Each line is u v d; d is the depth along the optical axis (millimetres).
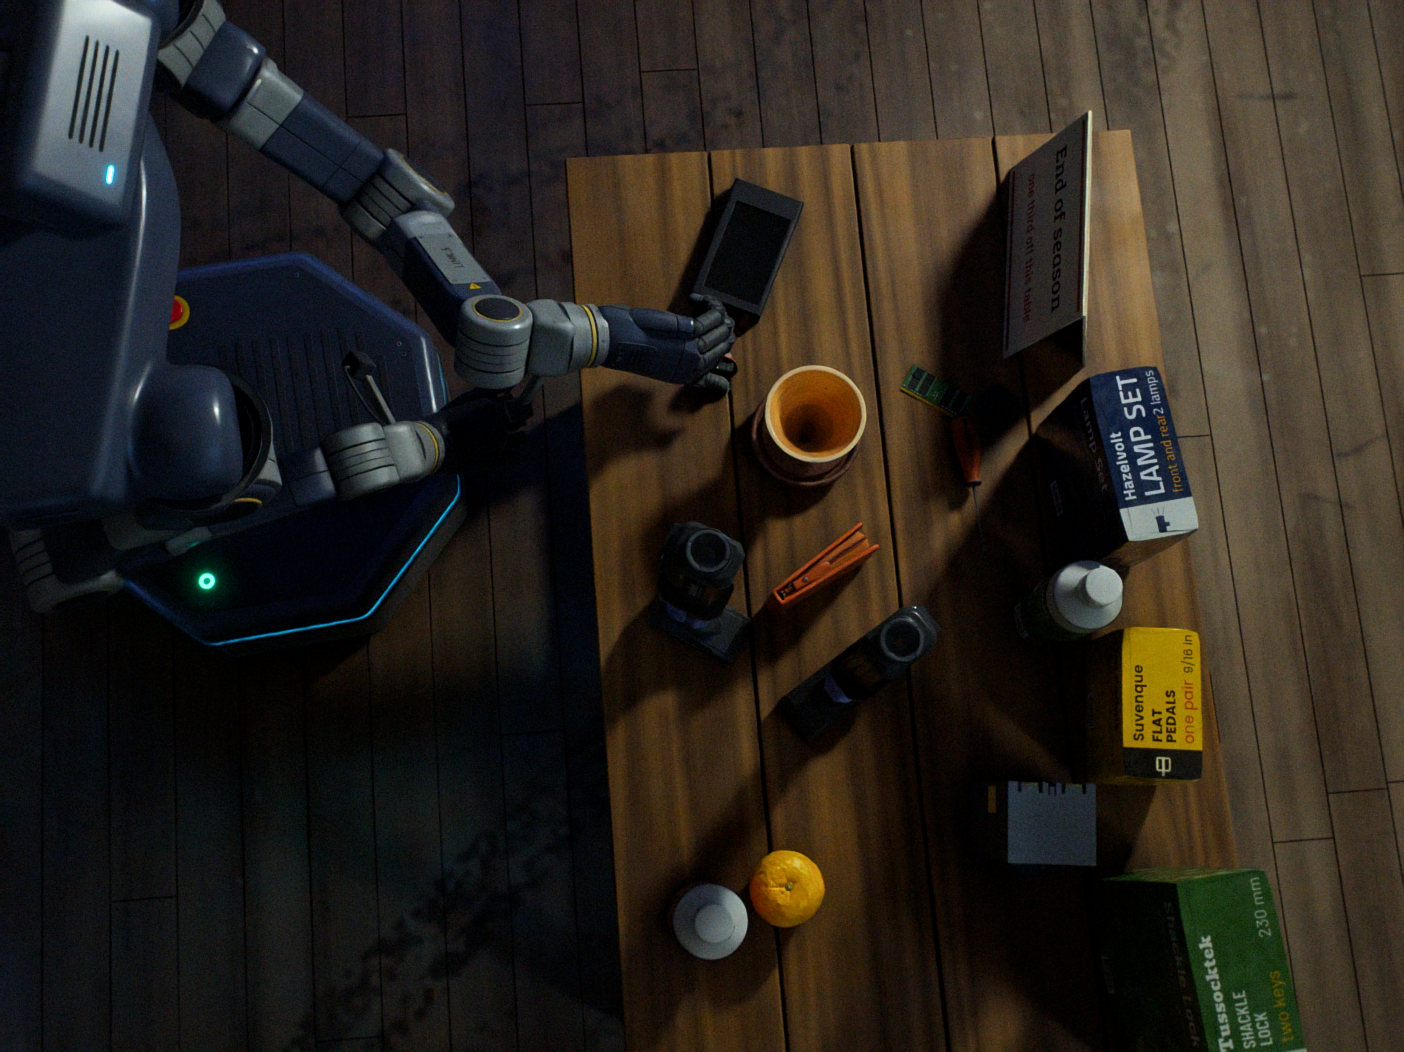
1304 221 2495
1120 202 1706
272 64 1544
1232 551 2380
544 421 2369
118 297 1296
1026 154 1712
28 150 1119
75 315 1291
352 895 2215
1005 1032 1524
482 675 2287
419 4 2495
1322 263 2482
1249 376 2438
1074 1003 1533
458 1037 2184
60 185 1136
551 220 2433
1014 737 1583
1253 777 2312
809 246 1678
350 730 2261
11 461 1264
